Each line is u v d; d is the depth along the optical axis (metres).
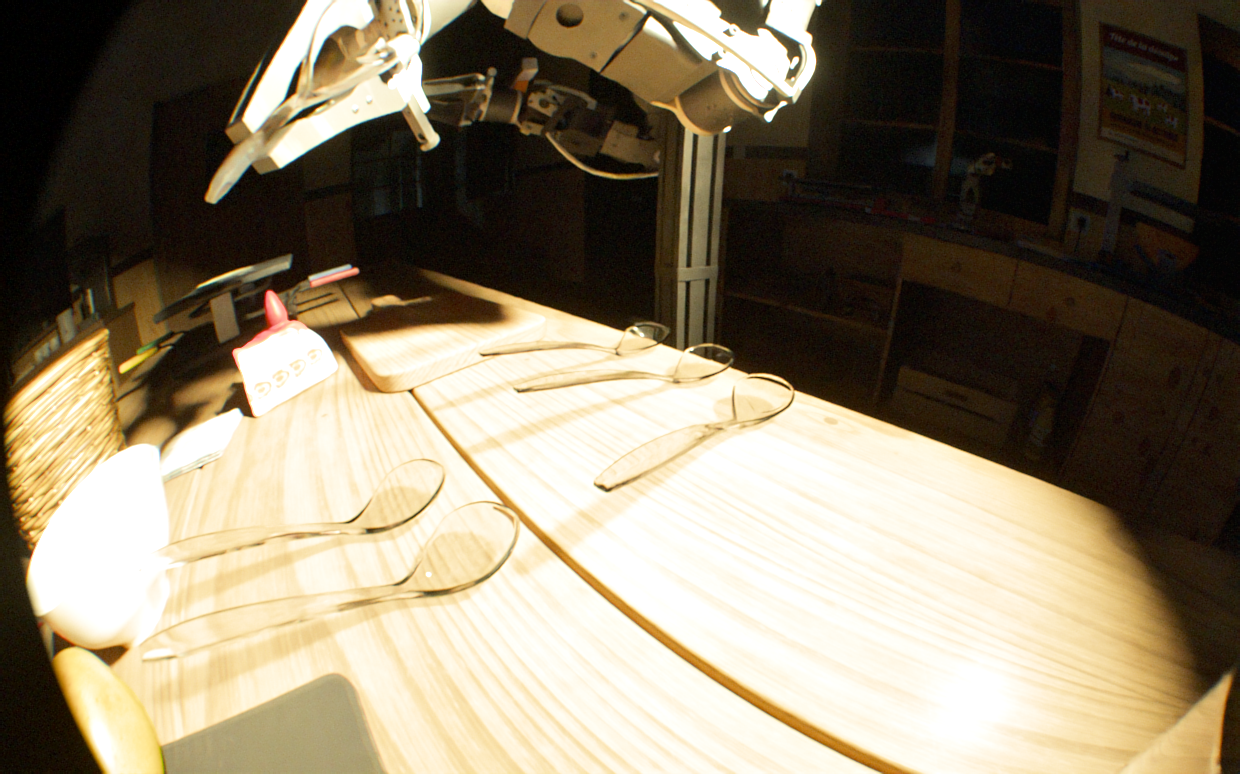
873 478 0.229
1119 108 0.995
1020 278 1.159
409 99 0.146
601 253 2.978
